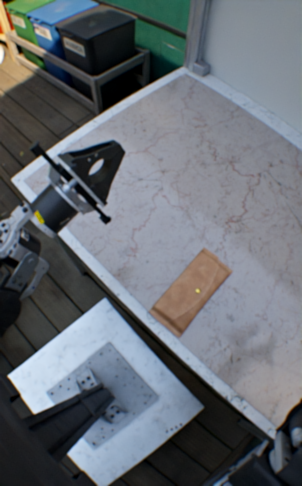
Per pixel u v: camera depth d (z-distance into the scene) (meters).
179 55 1.526
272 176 0.697
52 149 0.712
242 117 0.775
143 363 0.817
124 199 0.656
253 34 0.640
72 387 0.771
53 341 0.830
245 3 0.581
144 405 0.760
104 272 0.592
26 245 0.359
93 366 0.798
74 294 1.360
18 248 0.339
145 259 0.603
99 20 1.360
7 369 1.202
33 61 1.934
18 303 0.360
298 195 0.679
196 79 0.835
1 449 0.143
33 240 0.374
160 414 0.760
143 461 1.073
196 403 0.775
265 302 0.575
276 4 0.528
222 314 0.564
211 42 0.755
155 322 0.557
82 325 0.854
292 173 0.705
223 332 0.550
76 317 1.319
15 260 0.354
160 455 1.086
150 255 0.607
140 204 0.652
